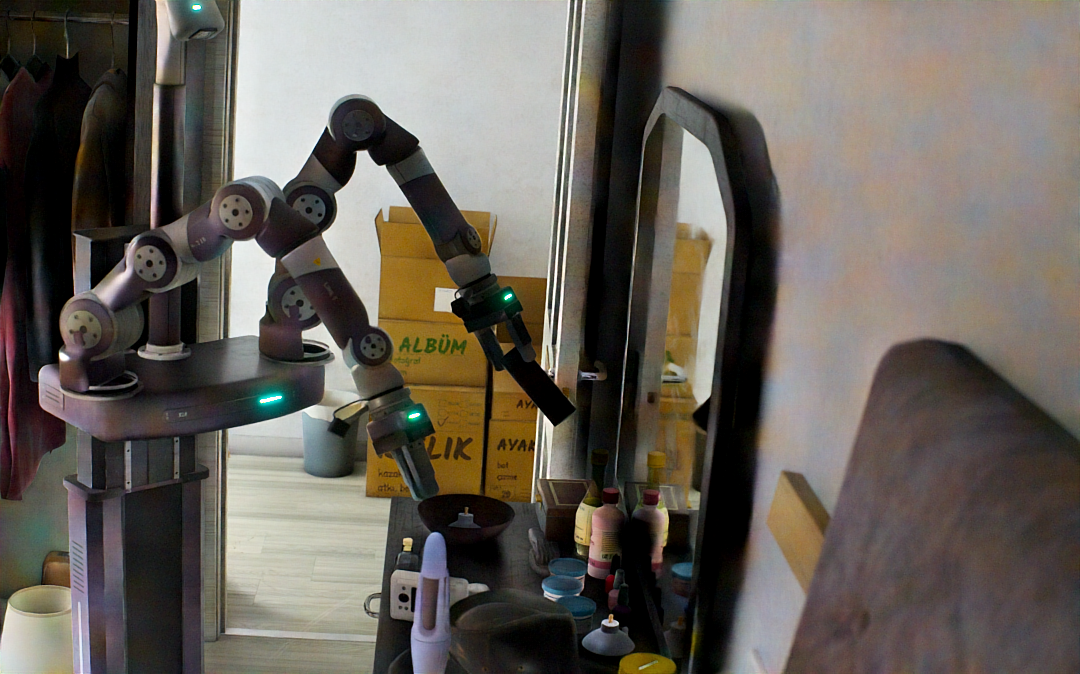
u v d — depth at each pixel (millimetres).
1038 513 853
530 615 2208
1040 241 1060
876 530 1088
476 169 5389
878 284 1458
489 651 2151
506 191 5415
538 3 5257
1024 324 1083
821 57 1725
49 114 3228
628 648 2399
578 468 4025
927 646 951
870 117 1513
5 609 3933
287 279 2566
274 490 5254
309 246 2215
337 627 4235
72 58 3422
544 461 3520
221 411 2446
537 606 2237
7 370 3377
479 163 5384
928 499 1003
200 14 2405
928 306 1304
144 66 3166
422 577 1976
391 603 2443
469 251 2619
